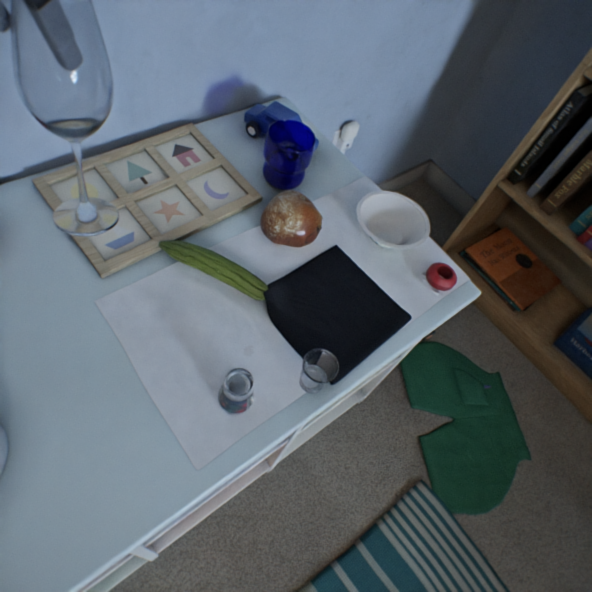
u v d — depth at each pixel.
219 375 0.621
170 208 0.753
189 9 0.716
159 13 0.691
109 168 0.774
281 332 0.672
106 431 0.558
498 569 1.135
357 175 0.887
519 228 1.609
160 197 0.761
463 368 1.408
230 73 0.863
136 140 0.846
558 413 1.403
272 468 1.135
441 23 1.162
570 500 1.263
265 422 0.599
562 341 1.382
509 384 1.425
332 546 1.094
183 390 0.601
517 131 1.487
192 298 0.676
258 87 0.936
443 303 0.759
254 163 0.852
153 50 0.731
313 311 0.698
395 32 1.075
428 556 1.115
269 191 0.822
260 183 0.828
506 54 1.408
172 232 0.721
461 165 1.711
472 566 1.121
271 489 1.136
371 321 0.708
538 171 1.321
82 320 0.627
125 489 0.528
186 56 0.777
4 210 0.698
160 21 0.702
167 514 0.523
